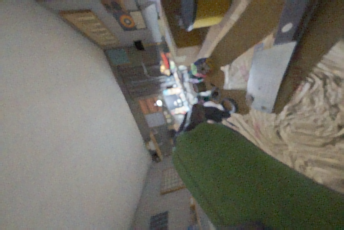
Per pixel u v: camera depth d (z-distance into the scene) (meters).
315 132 0.117
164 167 2.327
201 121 0.056
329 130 0.106
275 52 0.122
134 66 2.363
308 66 0.104
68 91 1.140
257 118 0.197
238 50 0.183
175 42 0.297
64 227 0.741
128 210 1.355
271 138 0.182
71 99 1.140
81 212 0.867
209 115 0.111
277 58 0.122
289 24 0.097
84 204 0.908
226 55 0.219
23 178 0.646
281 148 0.169
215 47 0.247
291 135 0.145
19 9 0.962
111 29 1.743
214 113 0.102
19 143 0.680
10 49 0.802
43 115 0.854
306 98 0.114
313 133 0.120
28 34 0.960
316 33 0.091
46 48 1.075
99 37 1.817
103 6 1.219
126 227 1.234
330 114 0.101
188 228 1.117
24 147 0.695
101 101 1.606
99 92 1.636
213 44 0.251
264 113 0.177
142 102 2.433
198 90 0.406
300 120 0.128
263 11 0.124
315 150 0.124
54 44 1.179
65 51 1.290
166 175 2.011
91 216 0.927
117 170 1.418
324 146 0.114
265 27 0.128
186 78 2.231
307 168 0.140
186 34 0.299
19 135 0.692
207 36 0.264
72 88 1.201
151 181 1.985
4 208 0.553
